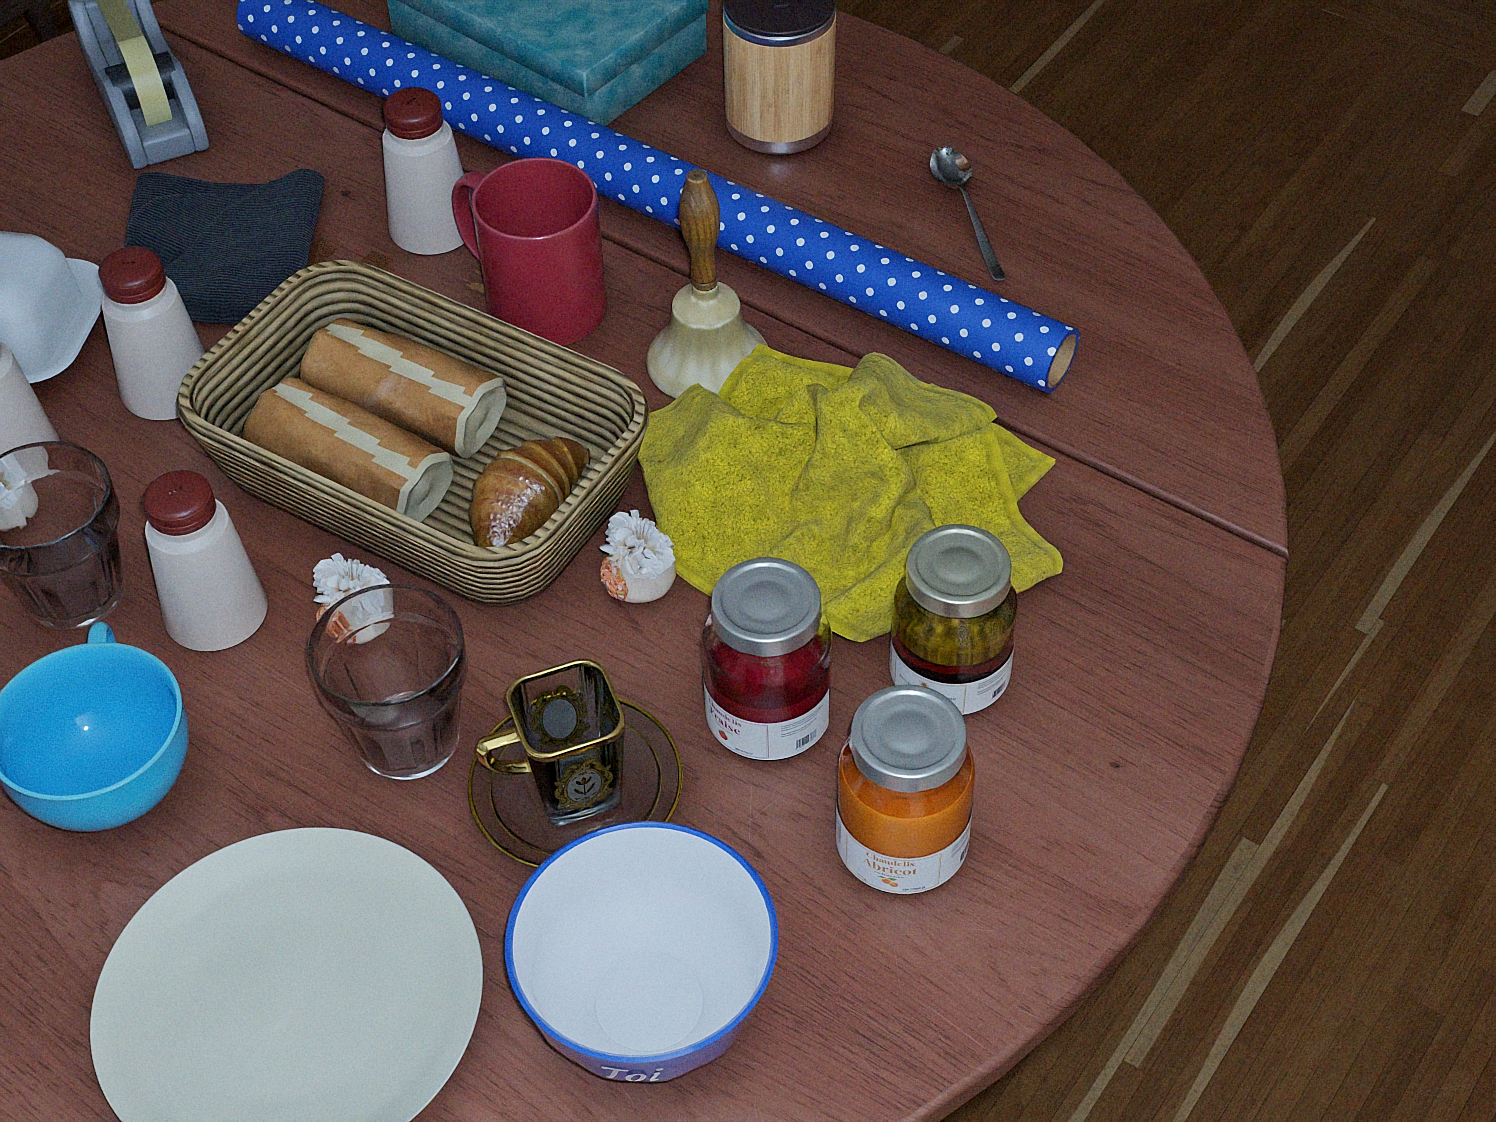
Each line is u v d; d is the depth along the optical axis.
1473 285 2.542
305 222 1.493
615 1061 1.011
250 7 1.619
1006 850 1.170
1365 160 2.693
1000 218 1.510
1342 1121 1.864
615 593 1.273
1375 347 2.478
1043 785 1.197
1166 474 1.347
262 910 1.145
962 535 1.187
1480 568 2.262
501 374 1.362
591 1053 1.013
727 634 1.140
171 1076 1.082
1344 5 2.901
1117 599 1.282
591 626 1.275
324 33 1.592
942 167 1.543
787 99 1.515
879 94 1.605
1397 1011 1.931
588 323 1.427
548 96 1.574
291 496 1.296
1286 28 2.871
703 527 1.299
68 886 1.165
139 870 1.171
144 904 1.133
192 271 1.462
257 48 1.647
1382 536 2.293
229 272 1.454
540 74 1.560
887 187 1.534
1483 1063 1.898
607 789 1.165
